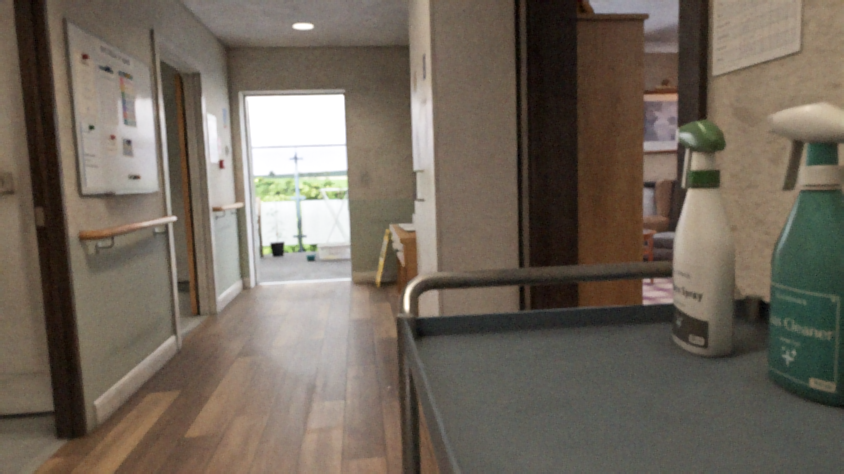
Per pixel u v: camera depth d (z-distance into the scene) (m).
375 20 5.283
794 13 0.854
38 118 2.542
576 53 2.142
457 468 0.366
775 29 0.893
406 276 3.683
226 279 5.691
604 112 2.293
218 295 5.347
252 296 5.961
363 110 6.353
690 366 0.632
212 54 5.528
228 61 6.156
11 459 2.511
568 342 0.737
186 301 5.816
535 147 2.150
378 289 6.113
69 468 2.413
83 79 2.828
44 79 2.543
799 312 0.533
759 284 0.959
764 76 0.926
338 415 2.866
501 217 2.295
